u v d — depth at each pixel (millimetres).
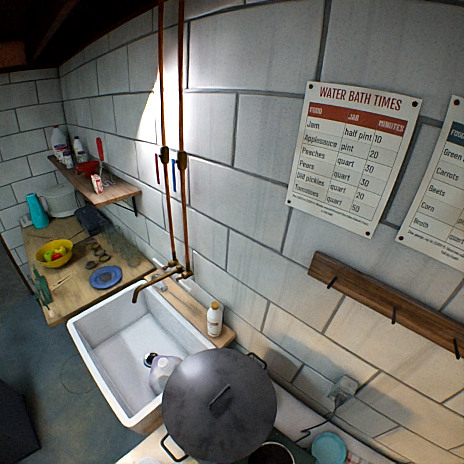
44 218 1552
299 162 476
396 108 312
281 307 716
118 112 943
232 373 621
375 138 355
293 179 503
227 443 461
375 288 445
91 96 1114
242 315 888
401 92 299
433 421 448
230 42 459
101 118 1104
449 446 422
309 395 801
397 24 252
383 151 355
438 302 376
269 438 659
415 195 348
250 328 886
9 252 1671
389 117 325
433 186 318
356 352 567
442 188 309
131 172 1073
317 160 447
